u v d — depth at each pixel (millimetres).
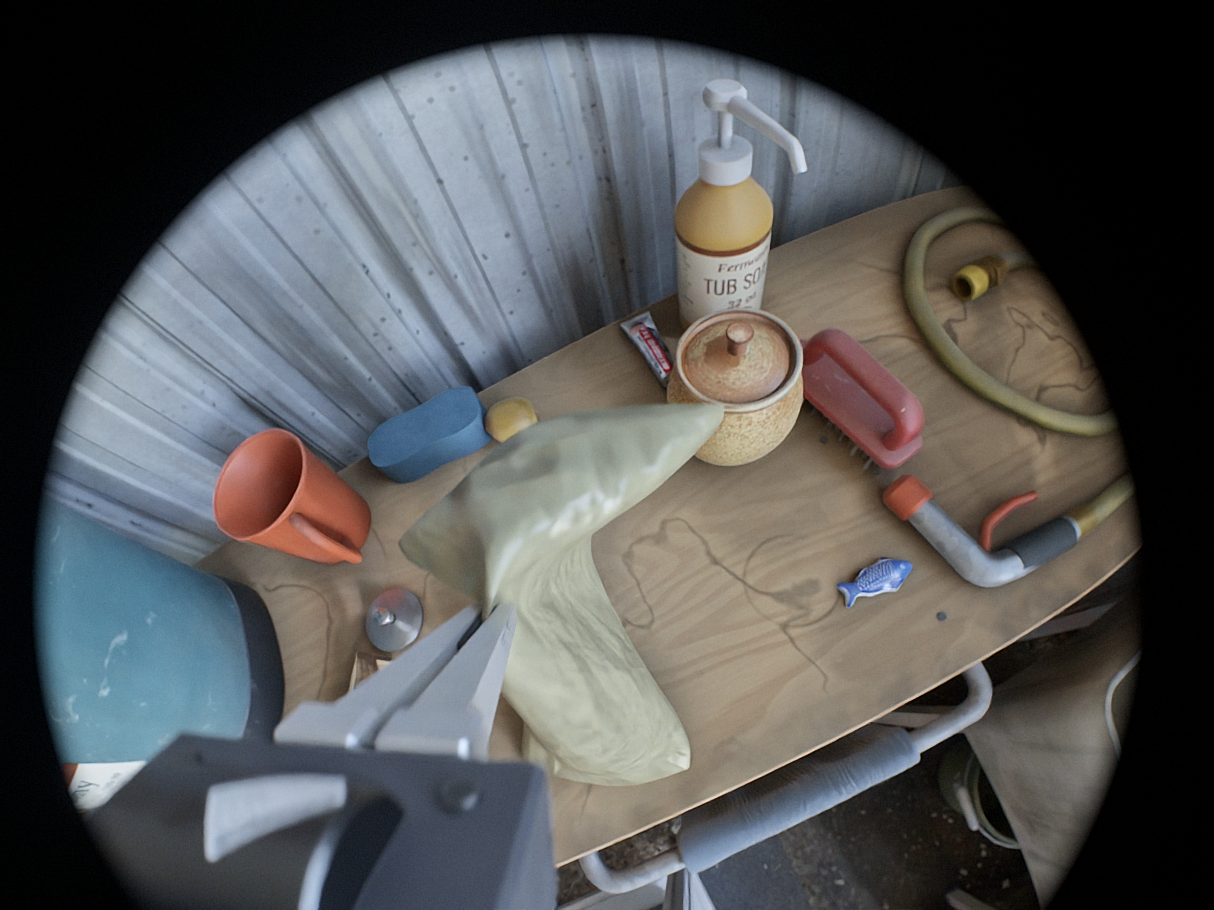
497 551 163
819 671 414
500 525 168
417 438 508
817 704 408
